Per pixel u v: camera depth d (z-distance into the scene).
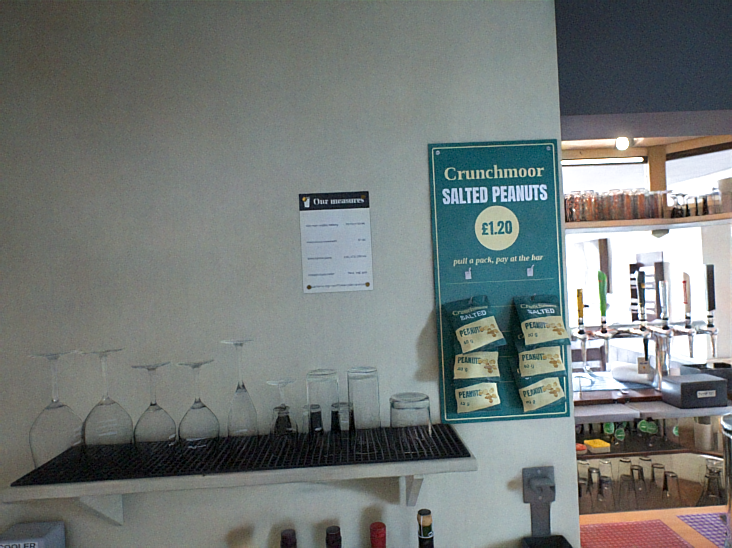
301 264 1.007
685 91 1.039
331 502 1.010
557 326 0.973
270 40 1.004
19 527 0.965
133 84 0.993
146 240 0.994
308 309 1.007
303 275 1.006
